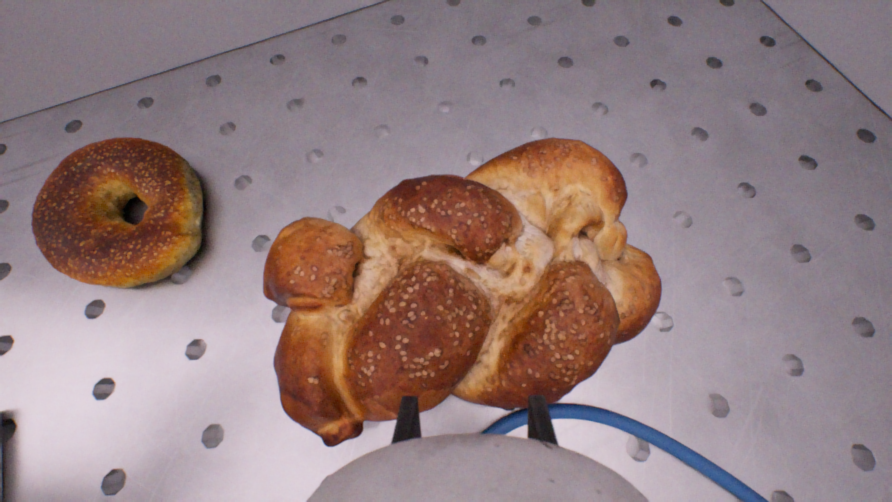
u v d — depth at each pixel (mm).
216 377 210
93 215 222
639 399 203
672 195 247
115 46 262
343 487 62
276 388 208
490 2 313
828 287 223
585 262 175
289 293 169
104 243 213
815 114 268
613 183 191
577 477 59
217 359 214
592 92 278
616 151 259
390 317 151
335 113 274
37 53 247
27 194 253
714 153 258
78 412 205
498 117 271
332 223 183
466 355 154
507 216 168
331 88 283
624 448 195
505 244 173
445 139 265
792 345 212
